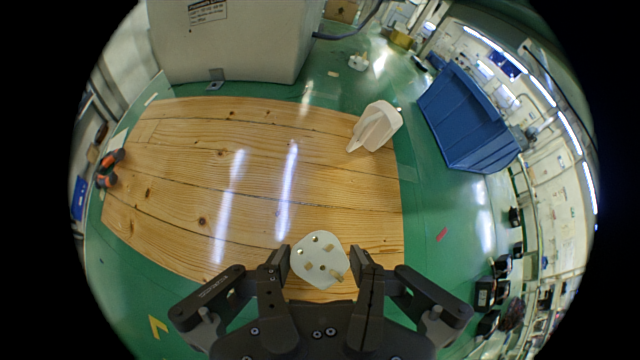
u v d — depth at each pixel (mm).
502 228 271
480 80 3677
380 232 167
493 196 303
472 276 181
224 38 122
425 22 4028
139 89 564
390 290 78
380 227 169
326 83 251
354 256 111
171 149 129
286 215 147
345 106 236
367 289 60
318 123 203
